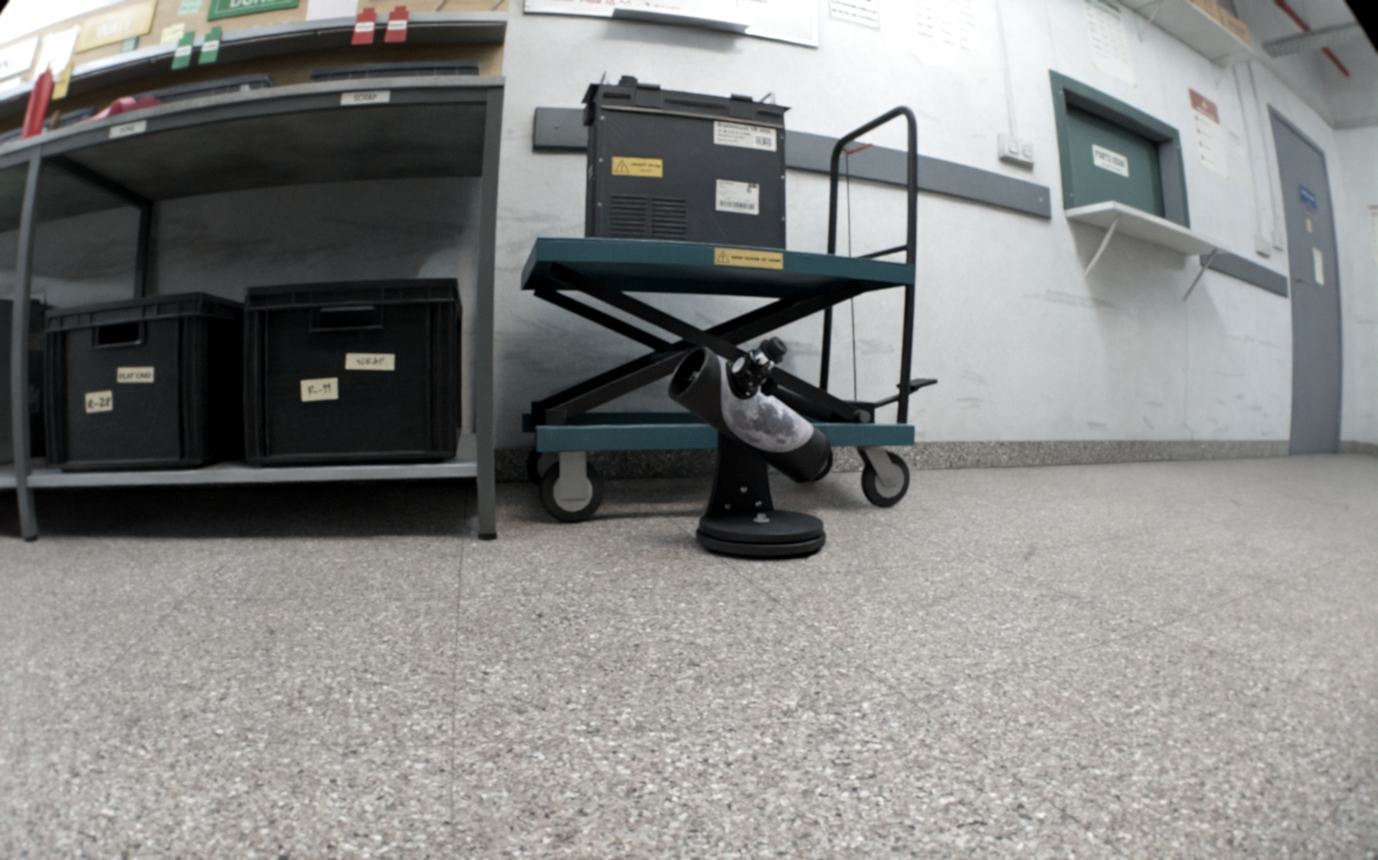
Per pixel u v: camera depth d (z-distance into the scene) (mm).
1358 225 3045
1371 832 258
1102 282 2378
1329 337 3079
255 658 651
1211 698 534
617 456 1952
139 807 356
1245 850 307
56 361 980
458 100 1122
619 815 448
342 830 394
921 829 417
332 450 1177
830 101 2001
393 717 566
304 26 1369
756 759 526
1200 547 1119
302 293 1116
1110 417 2460
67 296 1460
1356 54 2559
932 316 2178
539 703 618
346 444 1183
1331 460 2792
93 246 1468
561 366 1897
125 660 584
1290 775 370
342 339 1158
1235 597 815
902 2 2023
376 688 620
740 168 1545
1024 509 1544
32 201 887
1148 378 2508
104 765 390
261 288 1088
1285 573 897
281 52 1489
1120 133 2479
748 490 1280
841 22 1977
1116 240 2383
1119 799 410
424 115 1247
